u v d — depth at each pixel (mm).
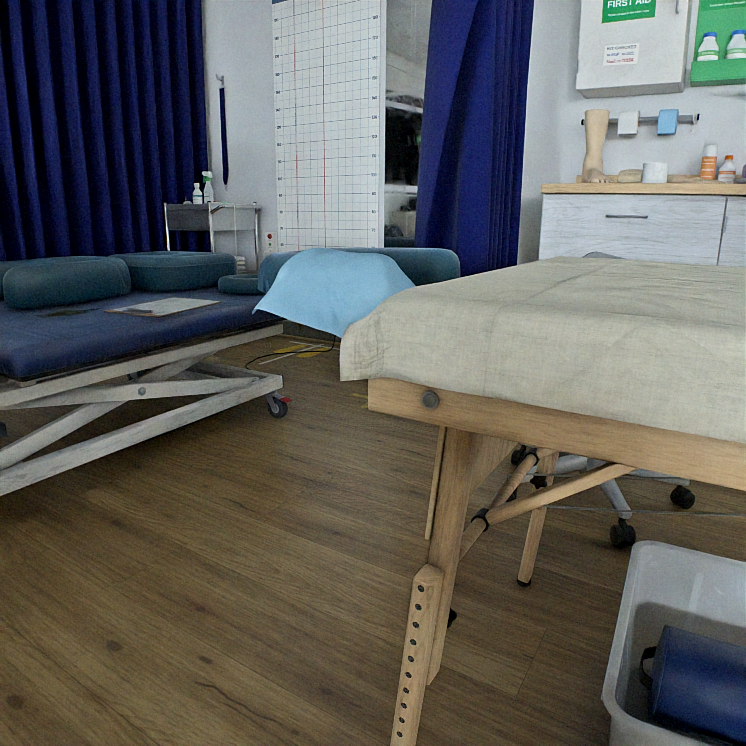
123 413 2203
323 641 1023
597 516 1462
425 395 472
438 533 596
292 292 741
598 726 838
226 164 3548
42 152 2725
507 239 1827
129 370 1585
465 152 1608
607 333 382
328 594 1155
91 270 1876
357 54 2891
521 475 851
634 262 930
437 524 594
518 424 437
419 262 900
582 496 1569
